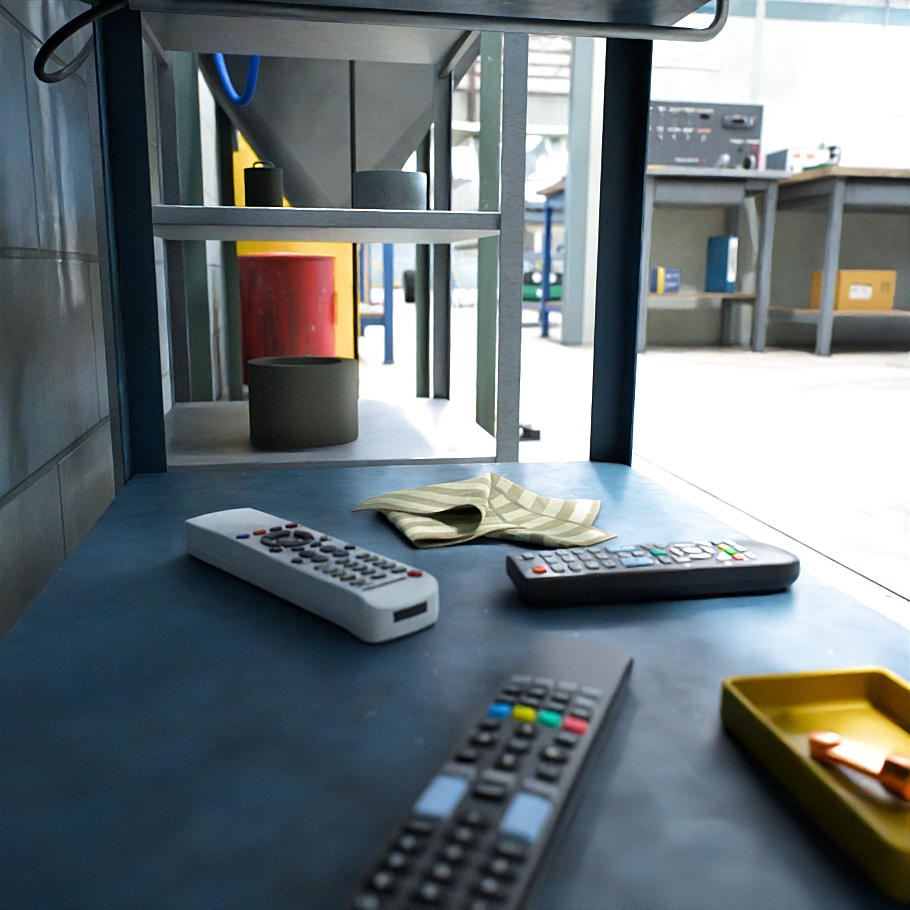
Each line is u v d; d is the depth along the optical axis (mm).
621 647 460
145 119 787
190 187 1523
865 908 272
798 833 308
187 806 320
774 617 502
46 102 884
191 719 382
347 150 1760
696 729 378
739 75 4684
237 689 410
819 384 3234
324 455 1032
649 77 826
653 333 4888
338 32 1190
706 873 287
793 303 4999
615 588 515
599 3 750
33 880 281
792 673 387
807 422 2392
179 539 638
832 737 347
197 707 393
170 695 404
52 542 863
